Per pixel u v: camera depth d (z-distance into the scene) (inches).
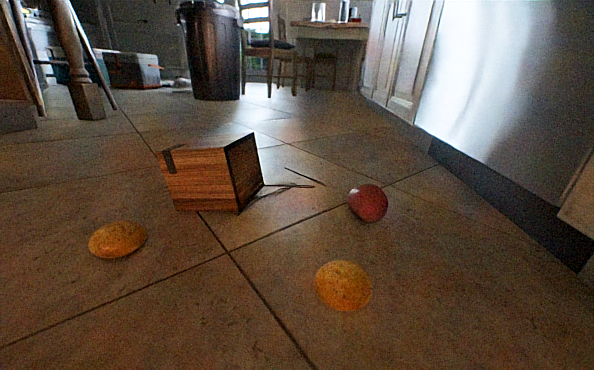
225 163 16.12
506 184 20.40
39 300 11.61
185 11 70.42
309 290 12.81
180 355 9.67
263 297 12.37
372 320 11.40
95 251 13.86
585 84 12.11
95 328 10.50
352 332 10.83
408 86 38.04
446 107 25.61
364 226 18.39
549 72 14.13
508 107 17.02
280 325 11.06
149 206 19.68
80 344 9.88
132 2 167.02
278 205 20.69
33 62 46.25
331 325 11.09
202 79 78.95
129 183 23.27
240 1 89.64
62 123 43.97
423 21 34.26
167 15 167.72
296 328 10.89
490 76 19.18
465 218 20.06
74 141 34.56
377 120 61.08
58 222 17.23
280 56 94.76
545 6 14.79
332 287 11.64
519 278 14.22
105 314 11.10
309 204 21.07
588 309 12.47
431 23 32.20
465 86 22.48
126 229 14.70
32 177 23.54
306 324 11.08
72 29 41.62
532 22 15.64
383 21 60.84
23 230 16.26
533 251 16.54
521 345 10.62
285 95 110.89
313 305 12.00
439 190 24.83
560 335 11.12
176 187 18.17
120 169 26.22
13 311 11.05
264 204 20.75
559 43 13.67
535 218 17.45
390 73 49.59
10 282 12.47
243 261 14.52
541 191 13.96
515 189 19.43
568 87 12.94
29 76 36.11
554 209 16.13
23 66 35.45
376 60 64.83
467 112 21.80
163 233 16.61
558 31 13.80
